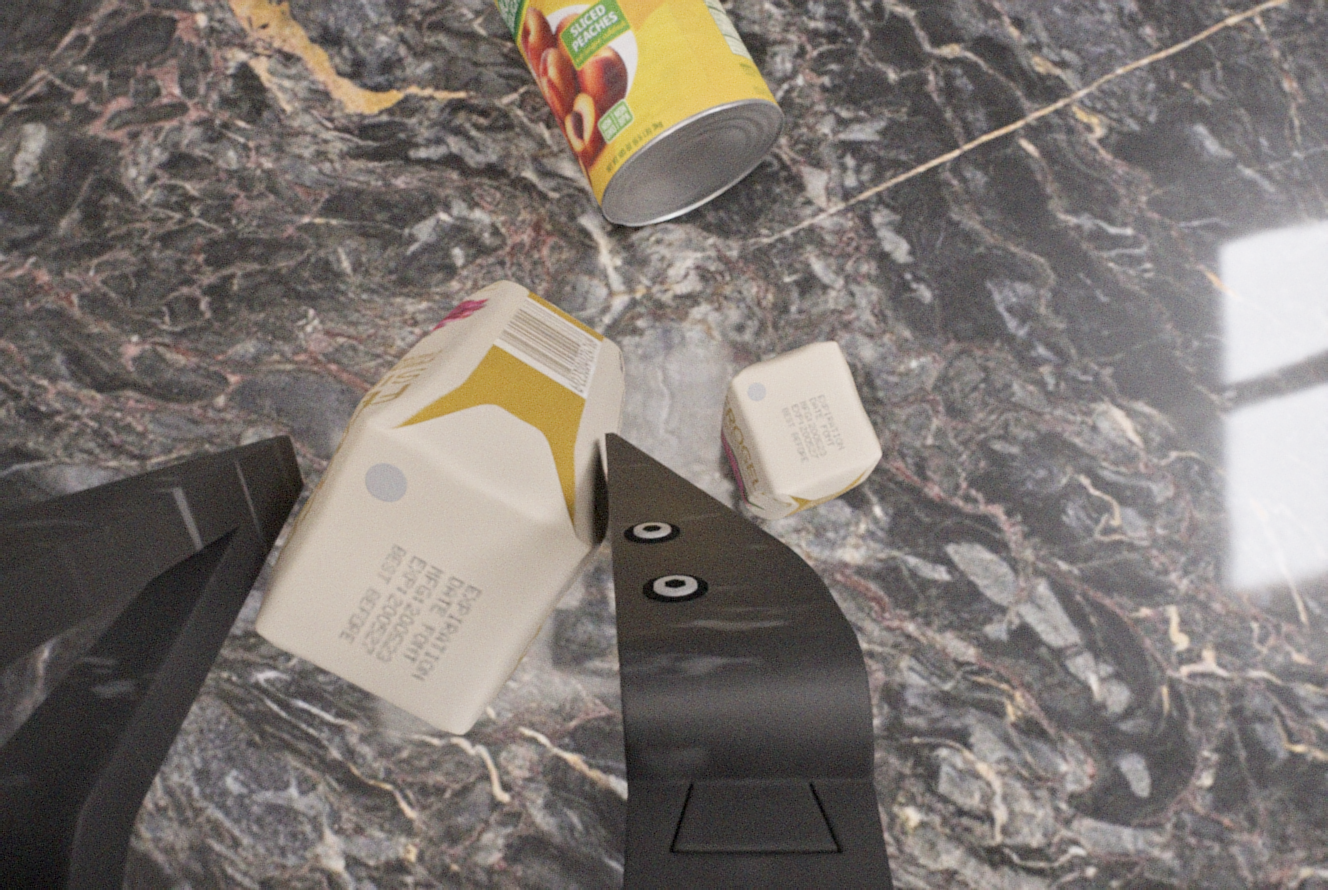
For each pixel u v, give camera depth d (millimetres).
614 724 358
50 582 96
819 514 366
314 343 382
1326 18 383
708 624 77
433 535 120
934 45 388
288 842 357
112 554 105
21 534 99
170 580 125
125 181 394
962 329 373
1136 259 373
